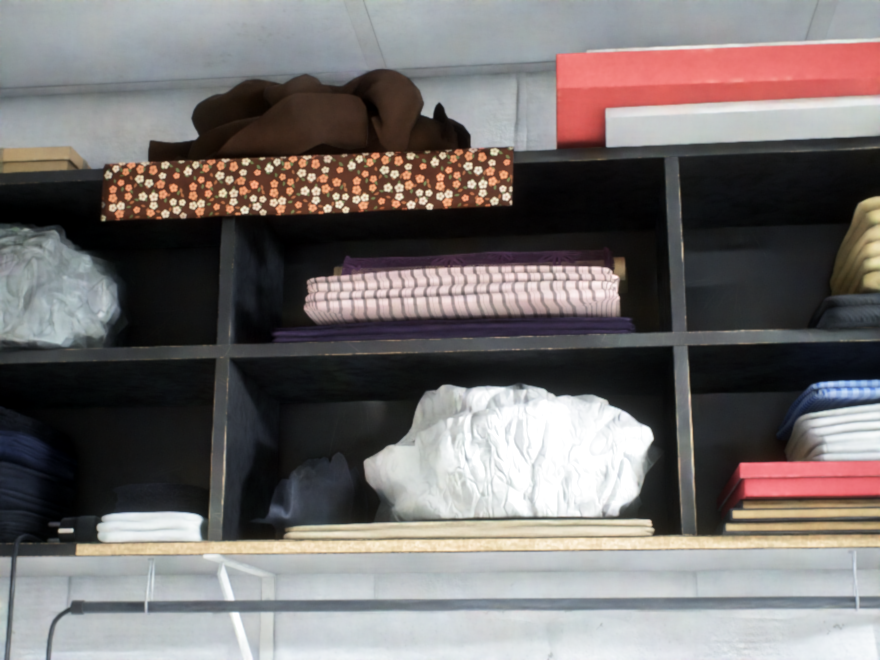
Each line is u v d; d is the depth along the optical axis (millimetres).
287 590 1763
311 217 1779
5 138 1981
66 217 1779
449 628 1728
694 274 1806
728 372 1645
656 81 1455
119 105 1974
